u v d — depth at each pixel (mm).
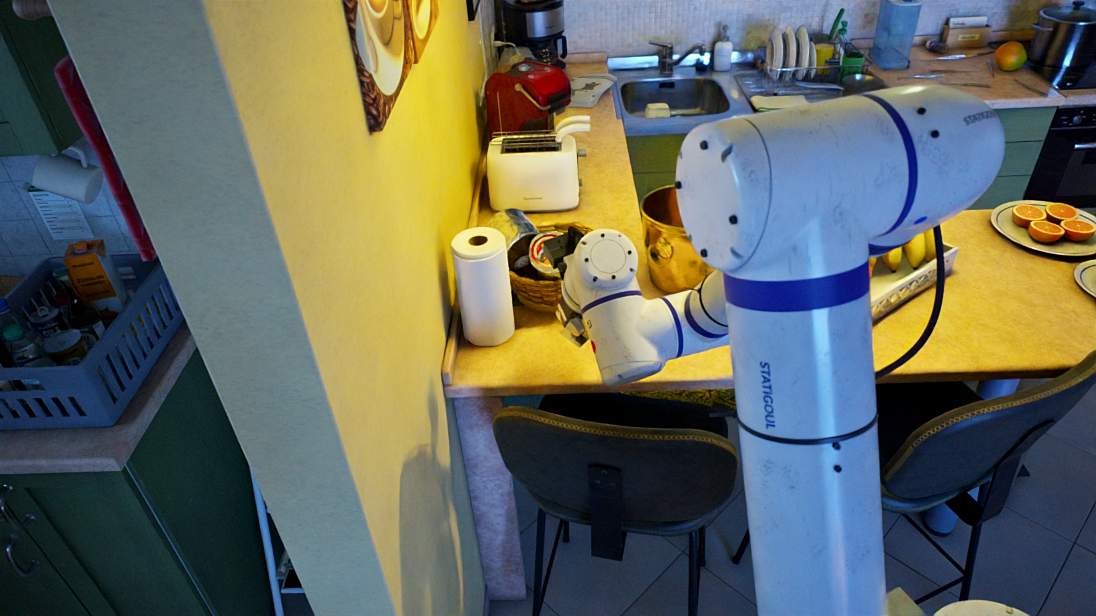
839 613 641
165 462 1593
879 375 698
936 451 1297
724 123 560
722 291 971
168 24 573
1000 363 1479
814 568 633
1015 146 2653
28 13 663
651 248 1676
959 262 1768
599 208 2078
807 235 553
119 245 1822
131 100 610
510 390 1521
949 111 570
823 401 588
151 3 563
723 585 2098
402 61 1168
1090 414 2538
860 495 616
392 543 1064
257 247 695
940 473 1364
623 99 2987
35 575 1675
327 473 886
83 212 1767
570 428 1254
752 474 651
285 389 804
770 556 658
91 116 640
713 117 2637
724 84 2889
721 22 2983
